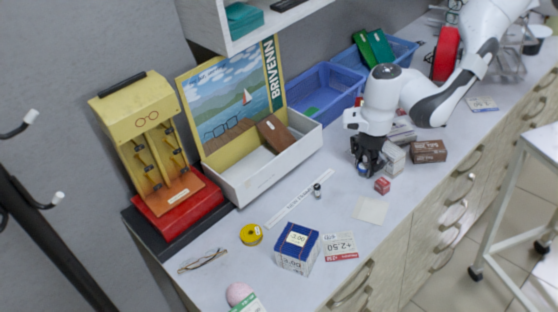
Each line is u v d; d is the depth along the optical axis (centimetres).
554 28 165.0
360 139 111.5
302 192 119.7
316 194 115.4
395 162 114.9
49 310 119.4
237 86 112.9
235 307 90.8
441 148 120.9
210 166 119.3
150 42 104.9
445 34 134.7
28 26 84.5
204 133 112.0
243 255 106.3
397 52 172.1
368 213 110.9
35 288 112.9
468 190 141.6
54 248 78.1
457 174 128.6
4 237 100.5
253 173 110.6
